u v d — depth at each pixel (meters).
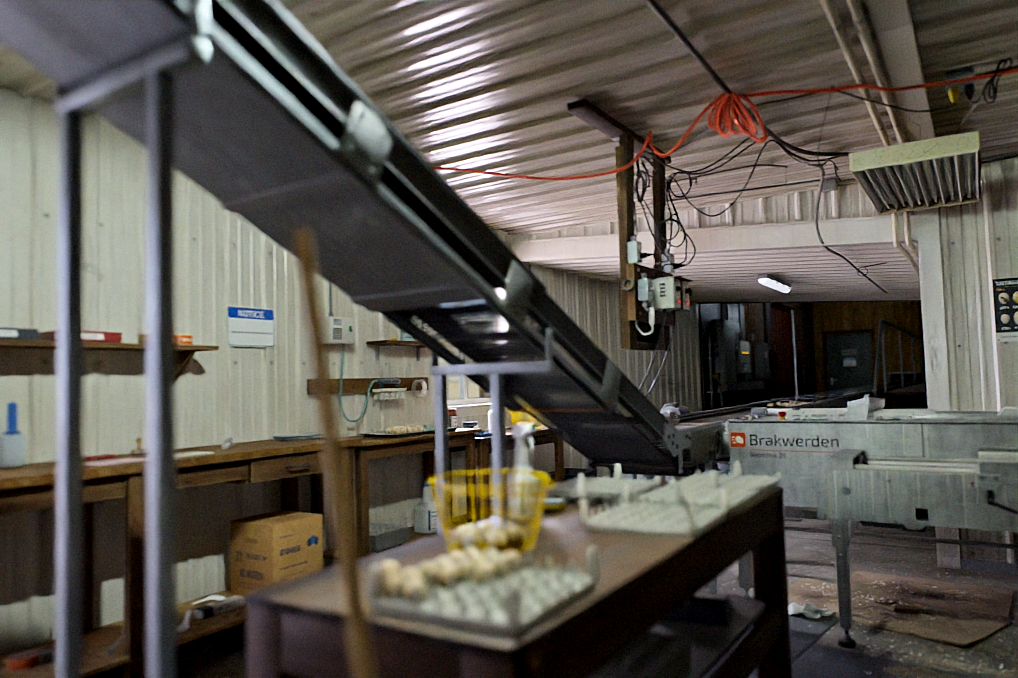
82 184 1.549
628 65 2.888
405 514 4.795
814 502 3.547
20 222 2.953
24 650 2.830
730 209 5.057
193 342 3.573
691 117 3.488
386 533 4.070
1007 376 4.171
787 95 3.247
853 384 16.333
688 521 1.837
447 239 2.217
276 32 1.475
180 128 1.602
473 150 3.884
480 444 4.880
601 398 2.629
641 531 1.903
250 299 3.866
